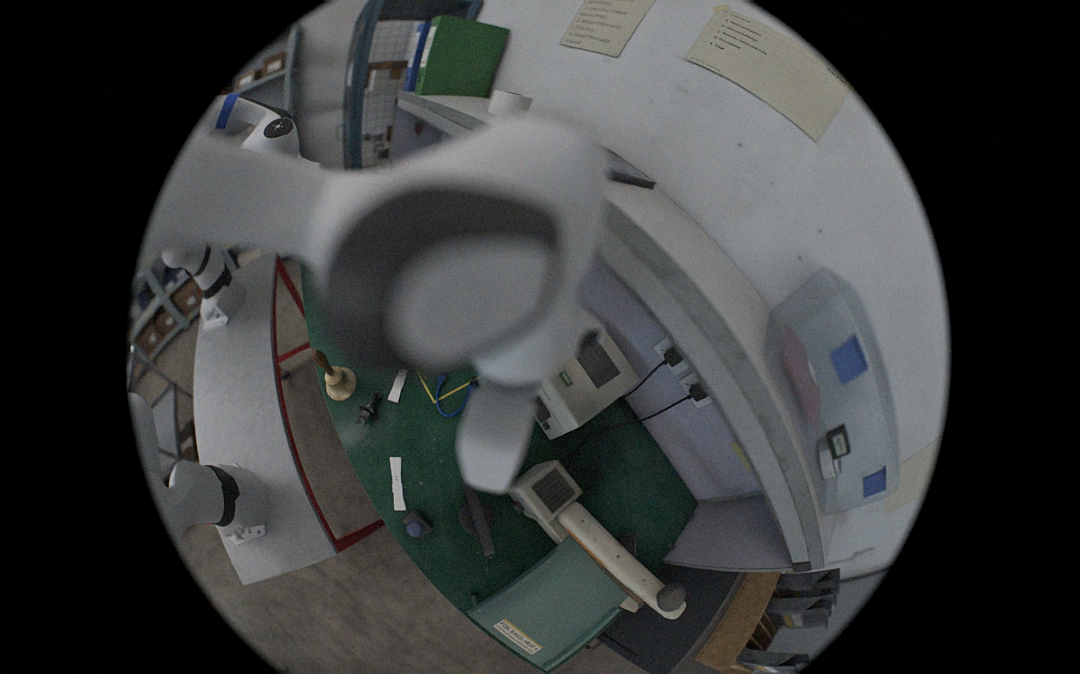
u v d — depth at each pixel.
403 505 0.395
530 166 0.089
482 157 0.078
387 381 0.507
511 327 0.112
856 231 0.135
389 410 0.480
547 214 0.098
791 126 0.137
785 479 0.190
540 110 0.494
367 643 0.440
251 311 0.399
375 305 0.064
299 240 0.101
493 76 0.503
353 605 0.561
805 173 0.172
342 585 0.603
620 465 0.595
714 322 0.225
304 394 0.998
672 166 0.369
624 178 0.321
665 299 0.262
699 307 0.232
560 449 0.569
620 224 0.260
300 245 0.104
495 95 0.343
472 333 0.097
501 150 0.082
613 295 0.586
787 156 0.182
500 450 0.182
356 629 0.472
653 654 0.224
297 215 0.090
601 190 0.120
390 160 0.830
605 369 0.524
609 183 0.294
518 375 0.188
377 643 0.467
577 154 0.096
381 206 0.056
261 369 0.367
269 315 0.426
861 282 0.160
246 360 0.350
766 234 0.295
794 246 0.259
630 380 0.535
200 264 0.178
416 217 0.060
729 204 0.325
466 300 0.085
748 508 0.415
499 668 0.582
